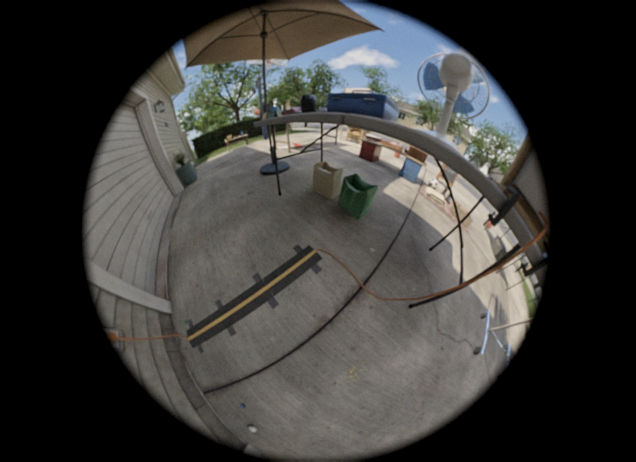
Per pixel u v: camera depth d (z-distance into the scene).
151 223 0.599
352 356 0.390
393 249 0.806
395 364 0.312
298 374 0.324
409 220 1.020
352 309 0.561
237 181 1.441
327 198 1.163
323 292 0.625
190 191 1.417
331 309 0.564
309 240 0.846
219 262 0.693
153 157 0.584
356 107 0.265
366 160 2.097
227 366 0.275
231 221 0.946
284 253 0.775
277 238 0.848
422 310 0.498
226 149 3.639
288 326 0.497
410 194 1.367
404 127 0.171
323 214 1.016
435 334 0.361
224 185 1.397
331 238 0.862
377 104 0.214
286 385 0.270
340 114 0.262
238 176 1.552
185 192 1.425
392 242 0.853
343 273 0.698
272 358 0.372
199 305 0.473
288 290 0.625
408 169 1.556
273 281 0.642
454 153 0.113
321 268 0.718
